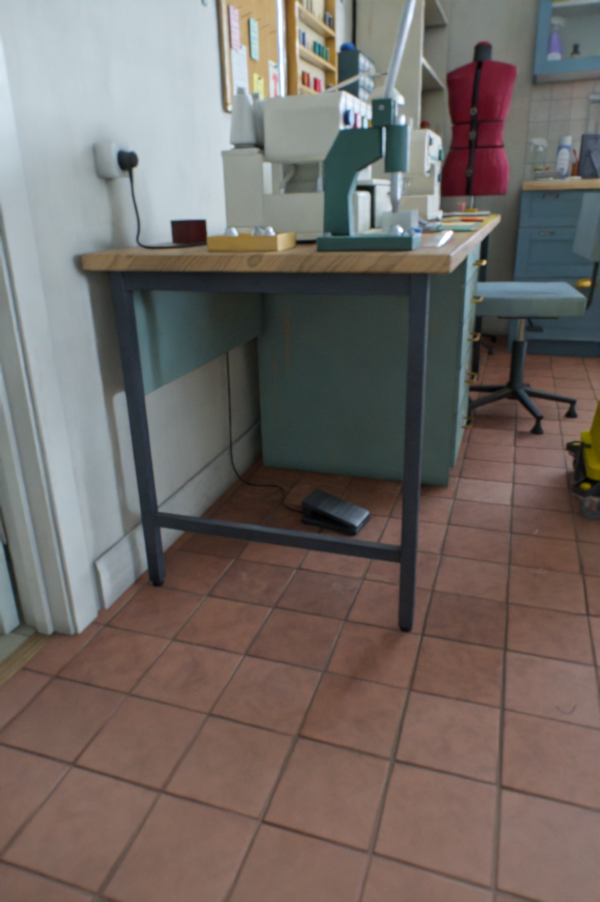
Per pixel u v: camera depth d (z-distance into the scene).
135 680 1.204
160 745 1.057
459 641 1.288
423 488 1.962
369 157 1.063
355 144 1.063
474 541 1.653
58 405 1.208
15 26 1.042
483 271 2.904
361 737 1.062
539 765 1.001
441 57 3.612
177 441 1.688
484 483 1.984
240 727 1.089
